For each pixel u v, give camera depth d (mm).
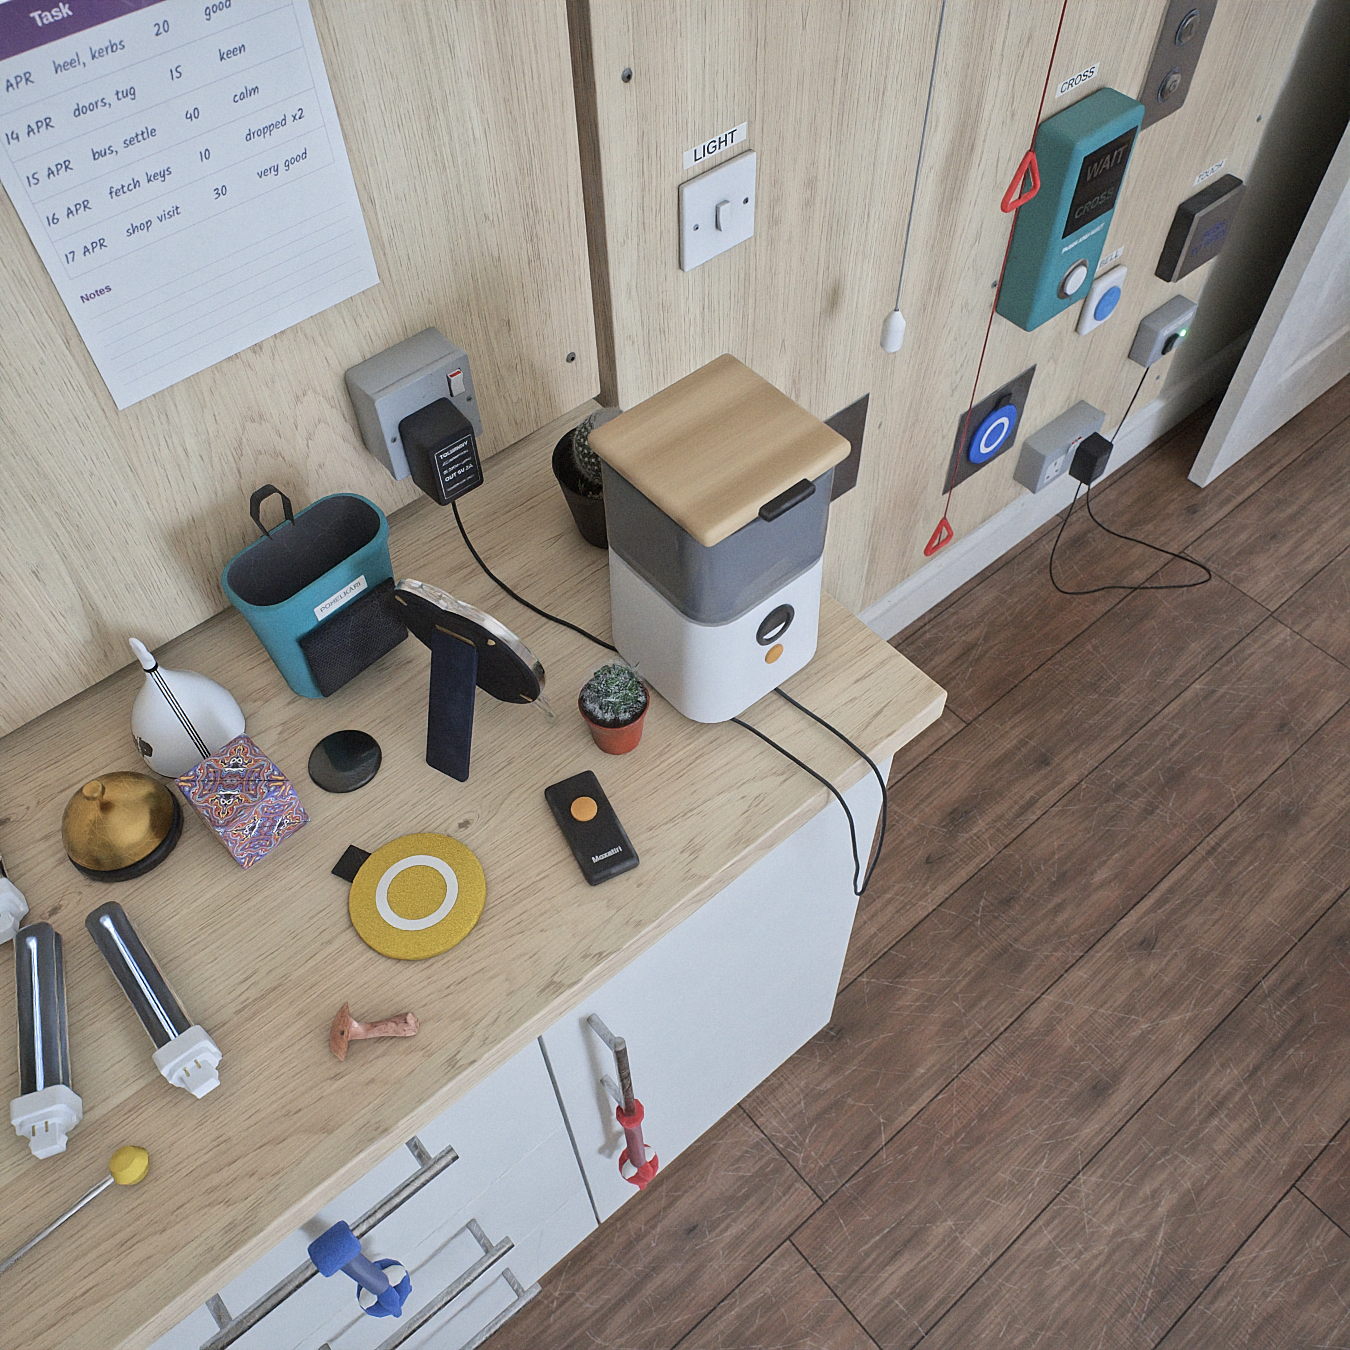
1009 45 1238
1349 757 1984
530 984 853
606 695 912
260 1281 892
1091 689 2074
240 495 952
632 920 880
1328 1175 1615
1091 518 2299
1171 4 1378
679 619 878
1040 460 1891
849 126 1154
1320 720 2027
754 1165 1639
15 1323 737
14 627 891
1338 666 2089
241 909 892
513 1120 1040
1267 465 2368
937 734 2029
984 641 2138
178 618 990
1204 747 2002
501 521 1109
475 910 879
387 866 901
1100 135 1348
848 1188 1620
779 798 935
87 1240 763
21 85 670
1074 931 1822
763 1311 1537
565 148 948
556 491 1129
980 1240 1579
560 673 1008
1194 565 2227
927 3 1117
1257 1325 1515
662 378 1207
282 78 764
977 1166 1632
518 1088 997
